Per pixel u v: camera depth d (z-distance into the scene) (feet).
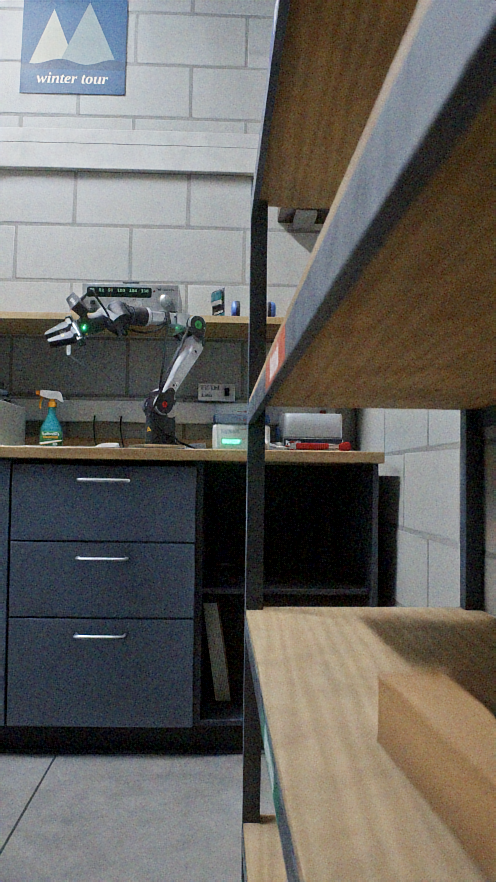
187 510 6.359
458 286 1.584
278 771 2.024
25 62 8.611
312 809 1.733
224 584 6.744
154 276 8.572
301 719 2.385
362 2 2.533
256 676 3.061
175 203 8.631
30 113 8.605
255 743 4.279
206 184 8.658
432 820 1.679
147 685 6.268
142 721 6.251
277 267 8.647
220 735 6.502
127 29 8.710
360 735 2.241
